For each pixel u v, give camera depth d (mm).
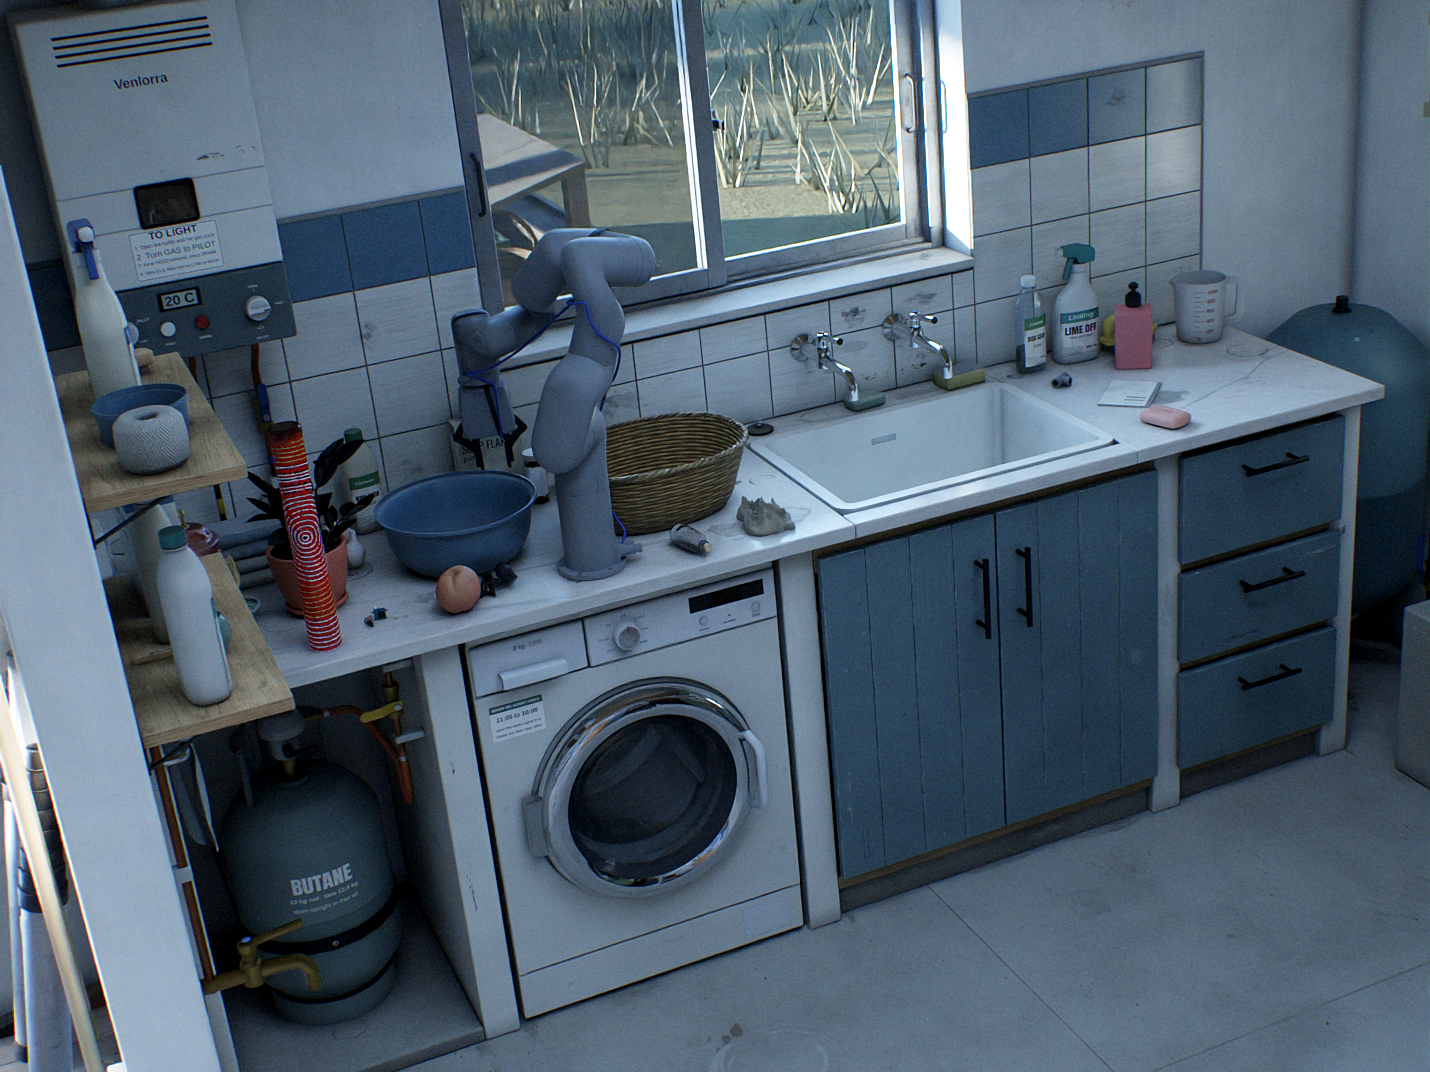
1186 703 4007
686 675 3509
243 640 2660
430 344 3691
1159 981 3582
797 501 3616
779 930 3803
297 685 3151
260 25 3373
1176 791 4111
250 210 3252
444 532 3335
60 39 3041
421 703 3375
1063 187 4153
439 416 3749
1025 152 4085
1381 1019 3425
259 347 3558
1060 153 4121
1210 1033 3432
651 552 3458
